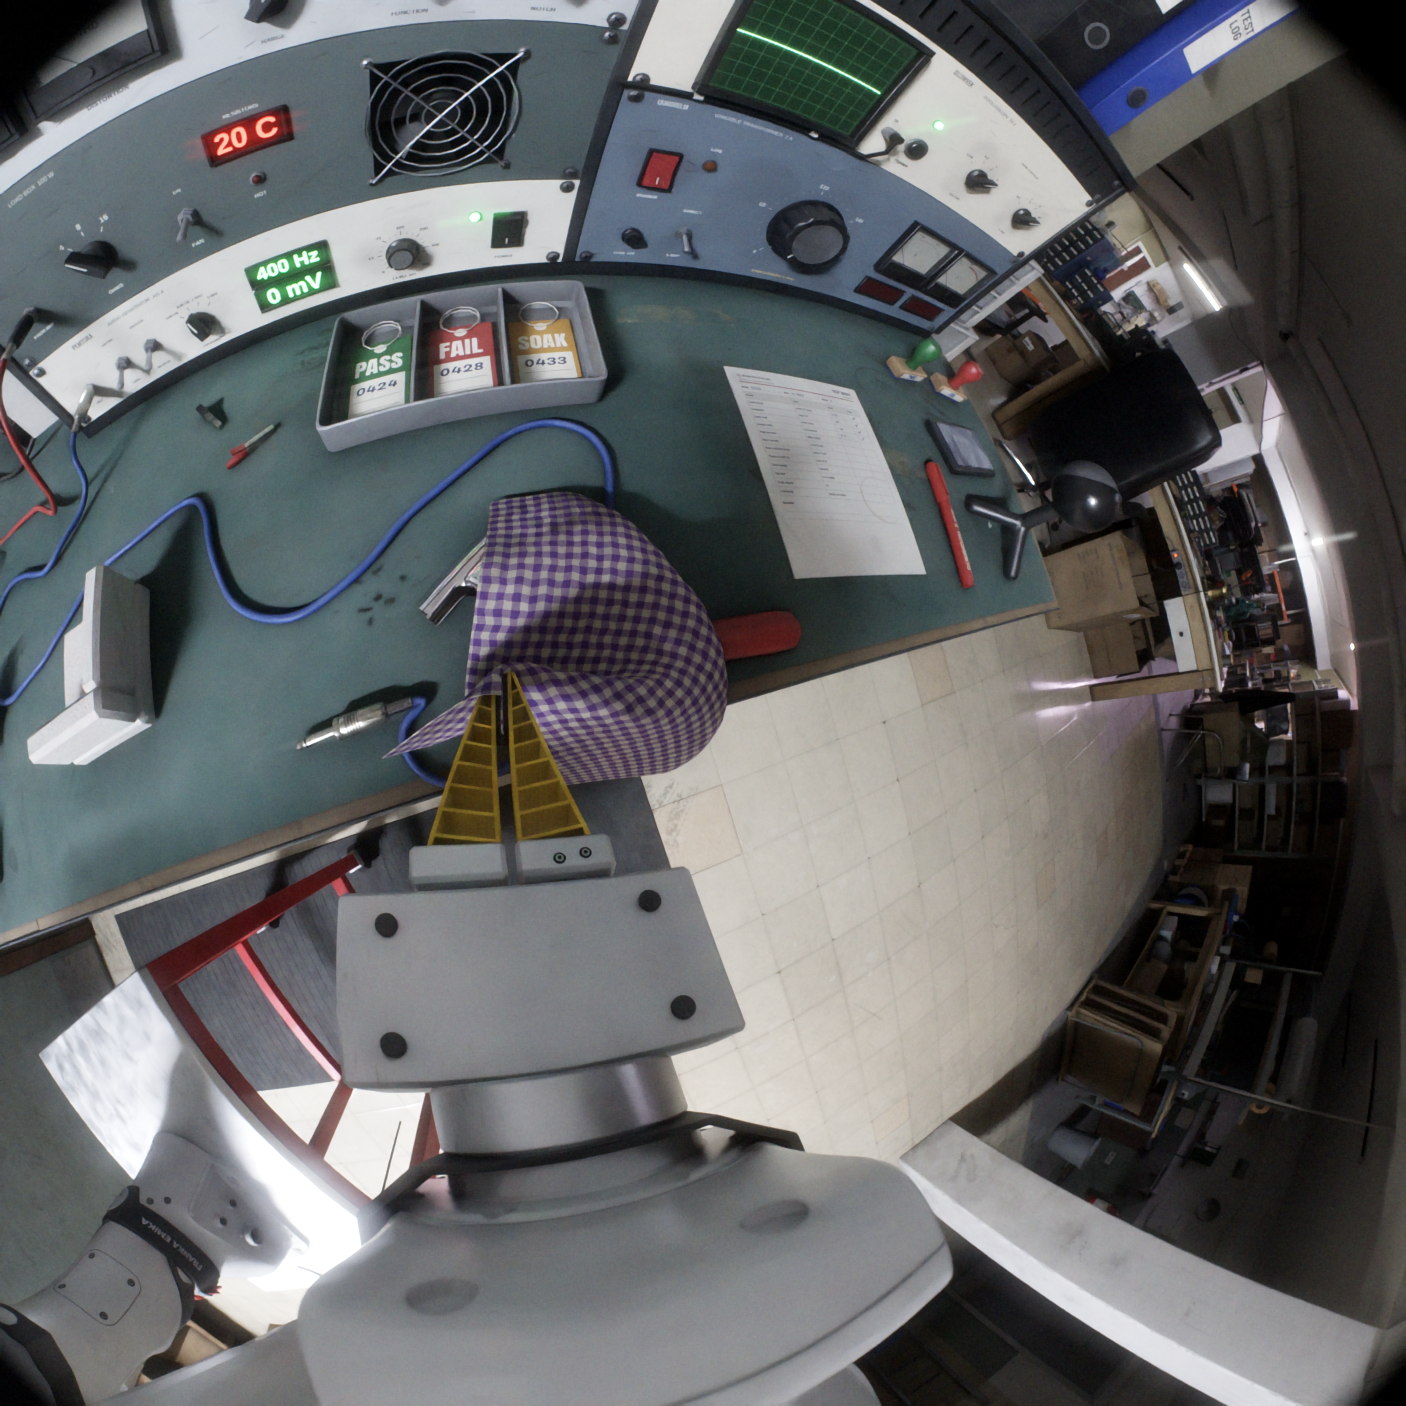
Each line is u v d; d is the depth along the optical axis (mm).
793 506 320
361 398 201
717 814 1206
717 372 309
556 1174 54
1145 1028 1493
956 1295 1611
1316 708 1971
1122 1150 2194
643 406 284
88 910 104
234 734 178
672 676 243
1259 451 2855
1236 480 3819
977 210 194
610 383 275
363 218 116
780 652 308
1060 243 1053
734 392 311
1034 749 1778
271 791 187
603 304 276
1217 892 2304
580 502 244
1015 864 1691
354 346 197
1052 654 1909
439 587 217
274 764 189
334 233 114
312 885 576
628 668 247
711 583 293
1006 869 1663
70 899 94
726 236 252
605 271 272
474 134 93
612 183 171
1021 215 180
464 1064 73
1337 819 1741
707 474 298
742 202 211
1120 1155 2153
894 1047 1407
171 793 154
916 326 411
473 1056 75
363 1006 72
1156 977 1924
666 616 250
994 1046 1661
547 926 104
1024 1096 1834
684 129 127
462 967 89
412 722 224
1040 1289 520
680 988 102
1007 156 114
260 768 185
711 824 1198
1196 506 1362
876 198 202
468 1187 51
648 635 251
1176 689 1548
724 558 298
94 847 115
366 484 213
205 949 266
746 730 1249
